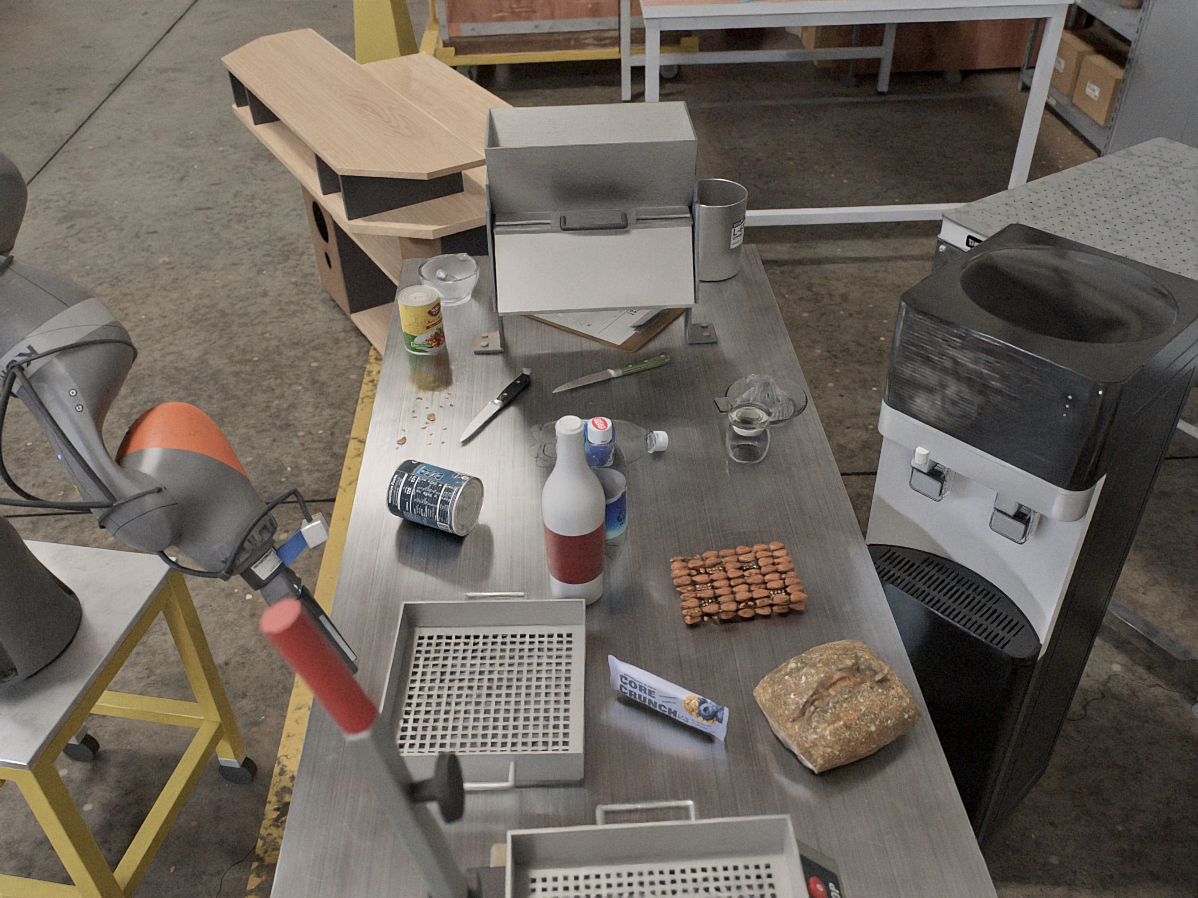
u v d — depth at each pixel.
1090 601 1.674
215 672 1.932
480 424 1.750
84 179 4.514
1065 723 2.184
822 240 3.934
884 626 1.389
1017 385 1.348
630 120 1.798
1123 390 1.274
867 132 4.767
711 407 1.790
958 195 4.219
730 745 1.245
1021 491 1.414
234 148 4.763
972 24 5.158
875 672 1.224
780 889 0.883
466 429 1.741
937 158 4.516
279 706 2.258
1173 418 1.529
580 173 1.703
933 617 1.625
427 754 1.178
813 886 0.991
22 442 3.029
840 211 3.622
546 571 1.483
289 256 3.916
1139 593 2.472
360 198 2.427
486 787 1.161
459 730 1.256
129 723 2.232
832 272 3.736
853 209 3.632
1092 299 1.380
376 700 1.308
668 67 5.316
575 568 1.377
